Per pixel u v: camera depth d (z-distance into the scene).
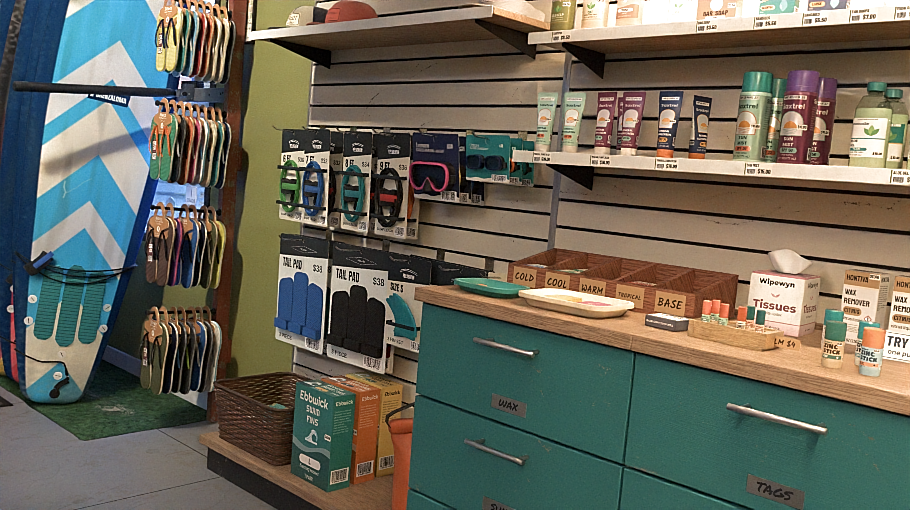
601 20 2.041
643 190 2.164
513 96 2.461
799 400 1.401
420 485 2.042
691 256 2.073
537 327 1.761
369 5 2.773
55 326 3.558
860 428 1.334
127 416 3.532
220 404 2.944
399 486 2.416
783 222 1.924
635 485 1.623
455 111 2.625
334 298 2.882
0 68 3.756
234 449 2.873
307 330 2.962
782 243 1.915
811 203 1.869
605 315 1.761
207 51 3.272
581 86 2.293
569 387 1.728
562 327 1.716
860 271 1.681
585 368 1.700
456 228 2.645
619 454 1.647
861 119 1.595
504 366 1.850
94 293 3.630
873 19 1.565
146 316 4.131
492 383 1.875
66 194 3.543
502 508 1.858
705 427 1.519
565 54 2.326
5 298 3.739
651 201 2.148
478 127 2.559
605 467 1.670
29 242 3.492
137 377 4.156
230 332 3.595
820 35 1.765
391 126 2.833
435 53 2.683
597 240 2.264
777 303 1.756
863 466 1.332
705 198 2.045
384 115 2.857
